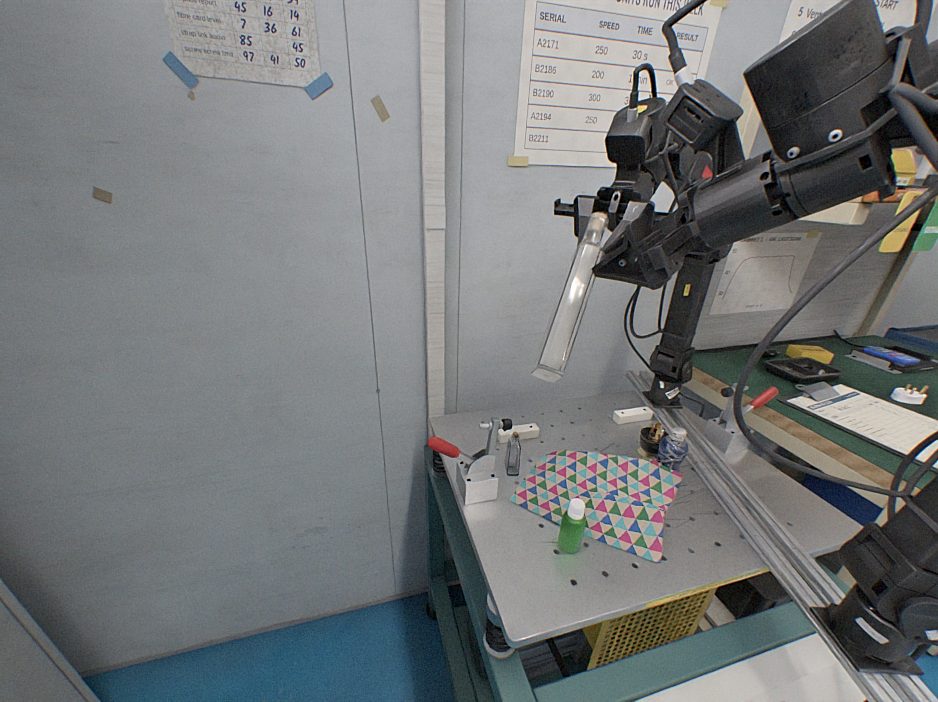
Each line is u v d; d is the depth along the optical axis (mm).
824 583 511
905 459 418
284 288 769
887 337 1264
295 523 1040
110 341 728
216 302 747
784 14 795
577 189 841
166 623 1074
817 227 1013
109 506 874
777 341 1240
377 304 834
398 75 666
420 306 863
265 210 702
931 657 1172
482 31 671
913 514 376
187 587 1037
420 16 625
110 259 672
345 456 987
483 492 642
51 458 793
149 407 801
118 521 897
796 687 536
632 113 433
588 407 936
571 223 872
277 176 684
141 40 565
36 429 761
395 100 681
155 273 699
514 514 630
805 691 538
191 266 709
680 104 295
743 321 1093
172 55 580
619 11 711
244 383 833
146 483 874
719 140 296
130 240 667
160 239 678
